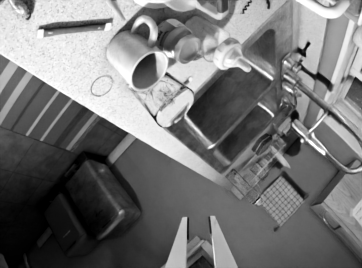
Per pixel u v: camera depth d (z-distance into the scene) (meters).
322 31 0.707
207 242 1.782
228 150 1.346
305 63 0.963
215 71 0.640
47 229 2.271
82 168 1.904
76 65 0.365
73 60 0.355
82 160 1.924
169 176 2.014
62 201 1.904
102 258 2.023
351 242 1.224
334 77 0.865
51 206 1.925
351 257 1.426
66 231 1.821
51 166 1.806
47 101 1.412
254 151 1.436
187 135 0.778
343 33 0.648
